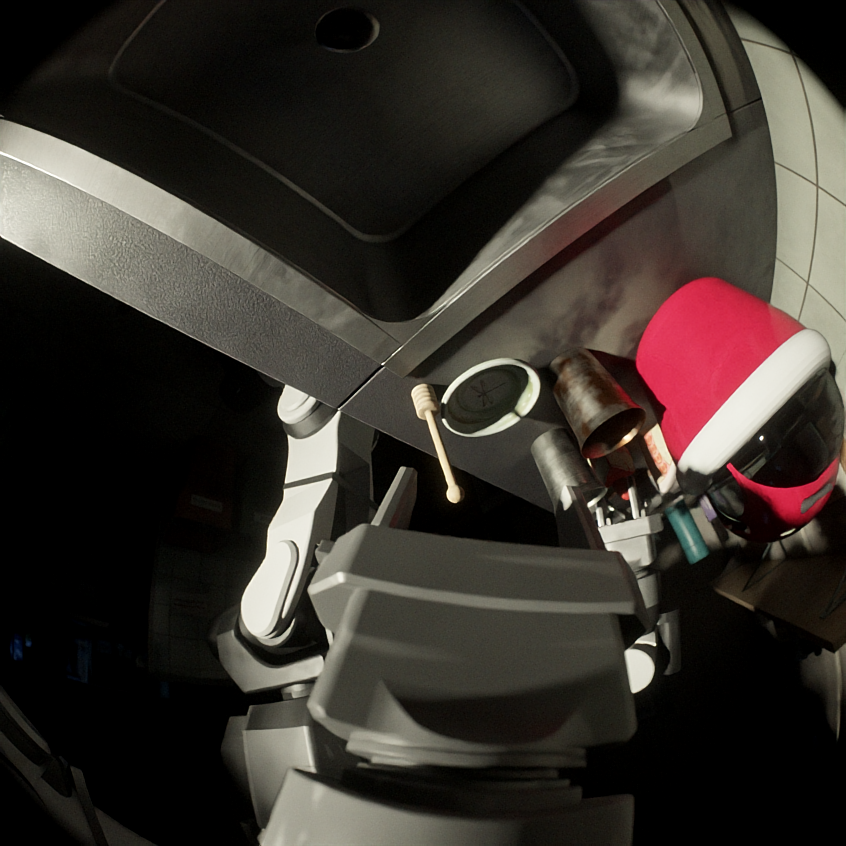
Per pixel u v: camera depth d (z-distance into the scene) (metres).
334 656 0.066
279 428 1.447
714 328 0.178
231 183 0.159
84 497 1.455
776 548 0.540
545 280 0.214
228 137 0.177
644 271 0.215
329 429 0.503
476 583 0.084
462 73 0.171
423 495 2.291
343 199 0.264
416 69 0.164
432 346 0.242
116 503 1.595
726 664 0.892
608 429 0.276
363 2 0.092
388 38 0.132
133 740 2.256
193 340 0.974
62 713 1.545
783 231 0.152
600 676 0.057
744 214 0.157
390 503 0.134
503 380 0.280
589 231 0.183
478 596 0.080
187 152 0.132
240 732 0.254
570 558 0.091
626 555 0.348
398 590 0.083
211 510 1.186
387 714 0.053
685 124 0.105
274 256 0.160
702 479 0.199
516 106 0.202
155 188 0.100
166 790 1.189
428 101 0.194
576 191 0.165
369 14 0.105
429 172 0.257
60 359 0.761
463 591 0.082
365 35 0.125
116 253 0.118
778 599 0.309
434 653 0.067
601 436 0.277
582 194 0.161
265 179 0.207
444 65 0.163
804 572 0.297
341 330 0.213
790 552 0.446
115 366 0.916
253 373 0.793
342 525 0.500
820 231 0.092
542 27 0.116
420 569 0.089
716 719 0.746
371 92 0.179
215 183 0.143
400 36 0.132
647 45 0.066
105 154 0.068
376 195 0.268
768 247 0.184
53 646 0.943
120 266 0.126
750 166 0.111
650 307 0.249
